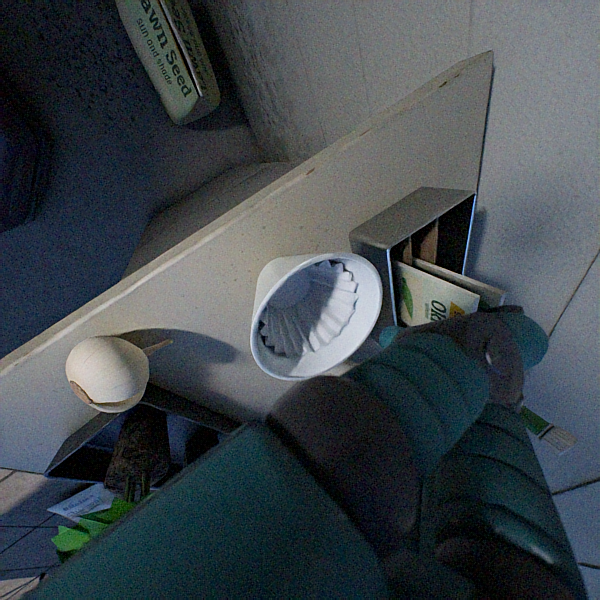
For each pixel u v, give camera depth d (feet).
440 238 0.803
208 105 1.887
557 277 0.909
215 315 0.668
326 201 0.637
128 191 2.418
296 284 0.696
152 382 0.691
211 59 2.193
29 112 1.791
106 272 2.698
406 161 0.683
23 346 0.570
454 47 0.761
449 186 0.809
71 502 4.040
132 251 2.703
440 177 0.771
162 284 0.562
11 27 1.680
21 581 4.820
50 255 2.408
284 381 0.969
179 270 0.562
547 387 1.257
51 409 0.600
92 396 0.460
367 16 0.909
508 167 0.821
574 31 0.554
